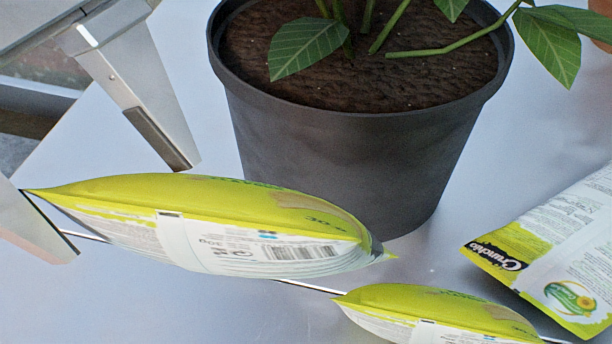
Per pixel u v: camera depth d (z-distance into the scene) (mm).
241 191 401
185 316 753
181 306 759
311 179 741
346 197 752
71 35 408
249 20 763
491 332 597
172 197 389
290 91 707
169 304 760
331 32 662
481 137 900
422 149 720
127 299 762
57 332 739
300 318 756
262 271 416
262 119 713
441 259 800
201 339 739
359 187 741
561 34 644
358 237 385
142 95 417
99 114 904
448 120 694
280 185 764
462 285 783
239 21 763
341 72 722
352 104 699
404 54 726
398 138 700
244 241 386
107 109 909
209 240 390
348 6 778
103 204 386
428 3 786
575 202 797
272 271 415
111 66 410
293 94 705
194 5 1021
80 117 900
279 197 402
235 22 762
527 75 962
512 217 834
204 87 934
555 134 906
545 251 772
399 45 746
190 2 1024
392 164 724
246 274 426
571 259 766
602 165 880
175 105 425
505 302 773
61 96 2063
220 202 388
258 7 776
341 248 390
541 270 764
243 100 701
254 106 696
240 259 403
